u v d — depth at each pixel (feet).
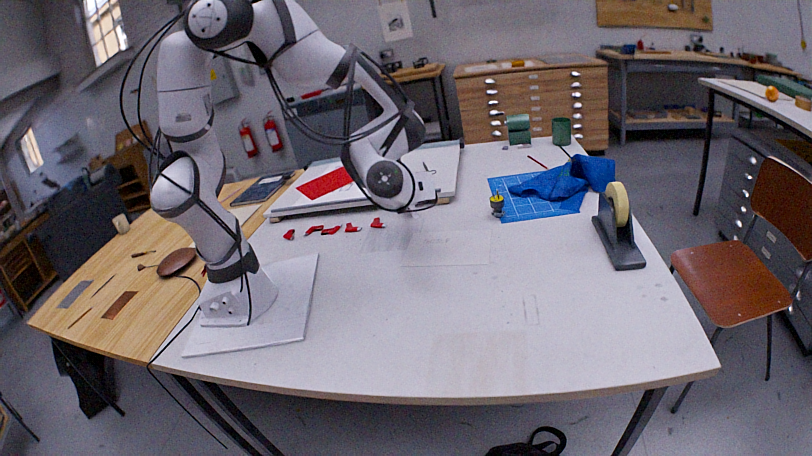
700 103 10.227
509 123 4.477
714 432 2.775
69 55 12.297
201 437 4.154
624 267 2.181
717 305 2.730
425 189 2.576
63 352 3.624
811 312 2.678
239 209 4.627
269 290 2.623
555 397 1.617
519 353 1.857
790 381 2.693
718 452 2.552
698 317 4.224
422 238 3.070
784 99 3.499
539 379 1.682
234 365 2.149
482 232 2.965
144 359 2.300
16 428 3.751
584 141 9.375
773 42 7.823
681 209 6.580
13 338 7.151
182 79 1.690
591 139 9.301
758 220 4.042
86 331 2.761
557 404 3.839
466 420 3.954
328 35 11.353
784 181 2.483
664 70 8.463
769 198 2.744
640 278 2.096
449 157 4.262
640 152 9.449
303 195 4.159
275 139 13.362
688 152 8.906
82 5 11.103
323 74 1.930
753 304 2.541
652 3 8.746
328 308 2.512
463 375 1.815
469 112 9.521
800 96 3.357
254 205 4.617
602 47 9.793
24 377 5.373
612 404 3.609
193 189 1.829
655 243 5.884
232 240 2.304
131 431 4.221
